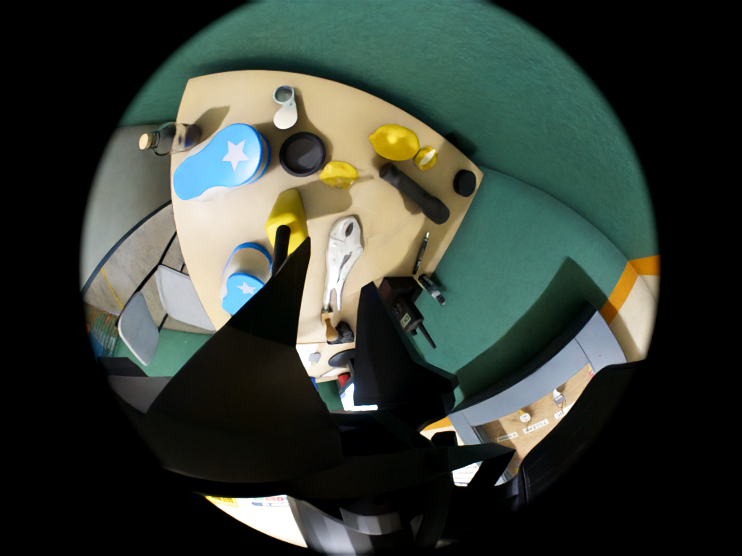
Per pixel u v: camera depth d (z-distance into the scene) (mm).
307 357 522
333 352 574
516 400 147
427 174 267
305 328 413
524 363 206
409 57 66
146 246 411
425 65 72
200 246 178
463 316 373
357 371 87
